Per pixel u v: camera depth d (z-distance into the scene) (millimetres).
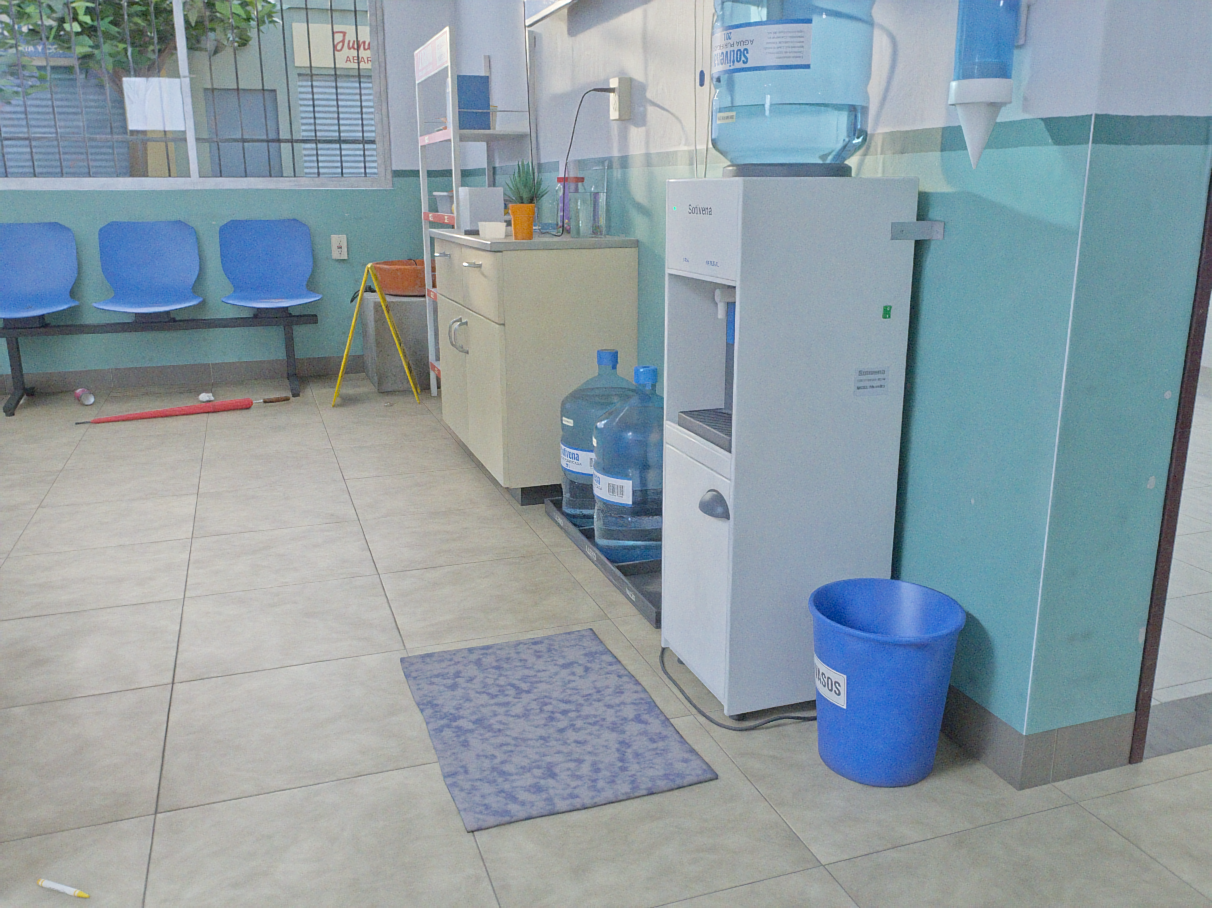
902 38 1756
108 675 2047
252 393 4866
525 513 3055
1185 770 1699
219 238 4929
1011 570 1613
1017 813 1584
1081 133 1403
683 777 1669
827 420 1748
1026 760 1631
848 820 1568
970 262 1641
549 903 1390
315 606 2381
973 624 1713
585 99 3347
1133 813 1583
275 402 4561
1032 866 1461
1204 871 1449
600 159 3261
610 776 1673
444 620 2301
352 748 1776
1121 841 1516
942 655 1591
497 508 3103
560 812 1585
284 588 2488
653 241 2900
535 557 2691
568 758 1732
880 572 1864
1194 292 1515
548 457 3081
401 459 3670
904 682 1583
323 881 1436
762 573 1779
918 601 1756
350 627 2266
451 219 3964
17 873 1455
